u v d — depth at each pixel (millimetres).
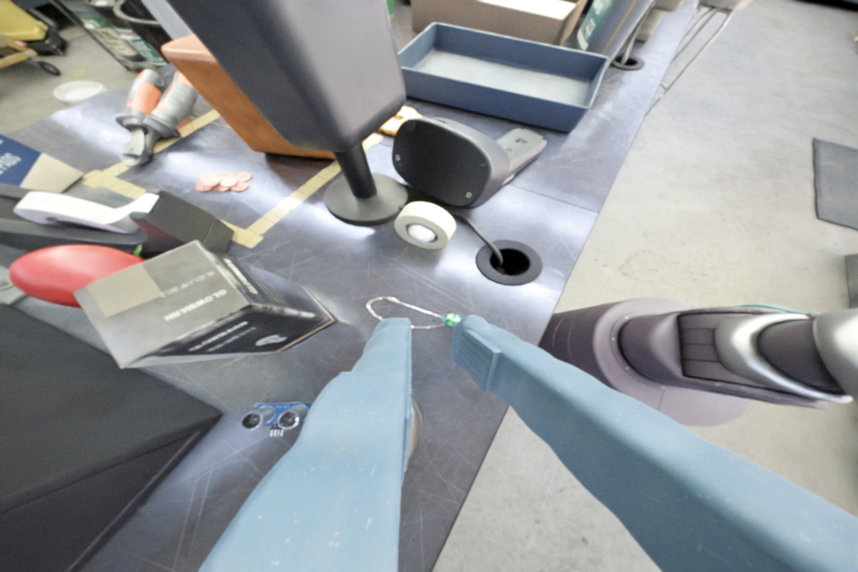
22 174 194
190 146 247
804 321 206
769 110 2076
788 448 1019
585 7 384
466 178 186
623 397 58
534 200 237
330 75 96
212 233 182
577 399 58
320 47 88
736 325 234
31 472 80
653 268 1361
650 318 324
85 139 244
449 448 149
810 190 1683
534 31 317
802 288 1349
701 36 2615
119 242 159
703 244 1446
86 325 170
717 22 2785
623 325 357
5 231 142
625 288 1300
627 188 1612
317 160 246
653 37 395
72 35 2079
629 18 278
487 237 216
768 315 228
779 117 2039
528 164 241
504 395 88
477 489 916
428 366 169
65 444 93
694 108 2038
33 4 1925
